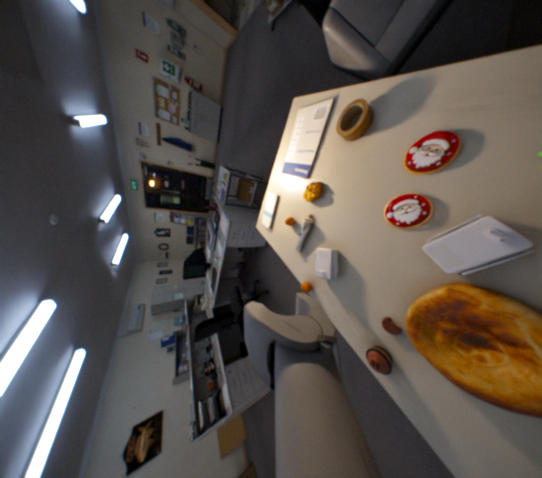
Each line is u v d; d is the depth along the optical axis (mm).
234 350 2679
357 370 1208
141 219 5394
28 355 1608
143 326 4377
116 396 3183
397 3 423
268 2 1856
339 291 556
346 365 1285
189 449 2934
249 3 2892
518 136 266
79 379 2459
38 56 1746
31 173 1653
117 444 2740
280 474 84
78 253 2451
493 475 288
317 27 1528
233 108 3699
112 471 2527
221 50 4068
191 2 2991
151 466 2670
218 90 4480
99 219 3092
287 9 1929
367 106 430
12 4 1463
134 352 3848
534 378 236
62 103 2118
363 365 1169
